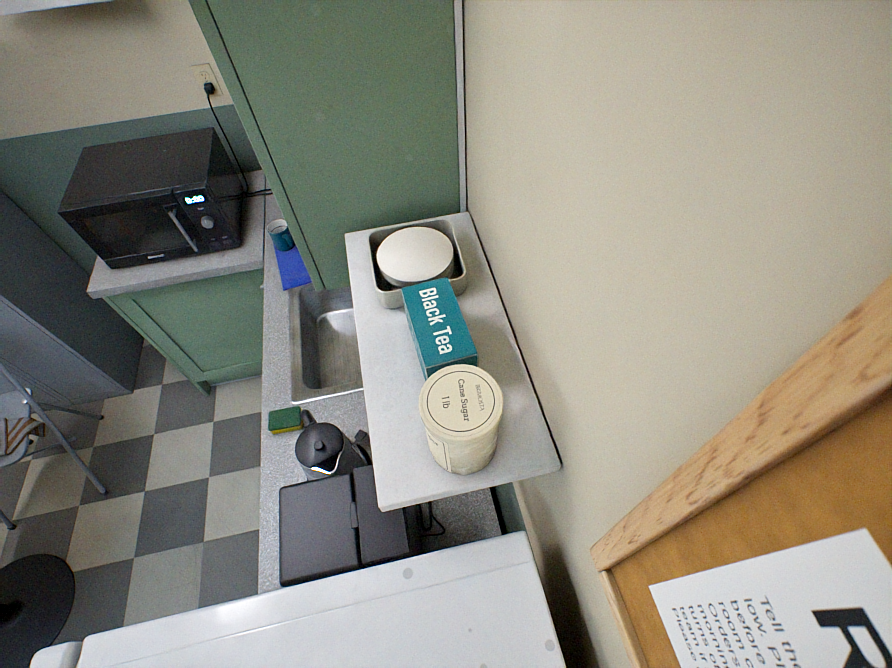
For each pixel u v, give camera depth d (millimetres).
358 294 695
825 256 158
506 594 551
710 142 201
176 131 1891
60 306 2109
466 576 564
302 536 871
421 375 610
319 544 862
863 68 134
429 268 657
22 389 1934
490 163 589
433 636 530
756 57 169
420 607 547
